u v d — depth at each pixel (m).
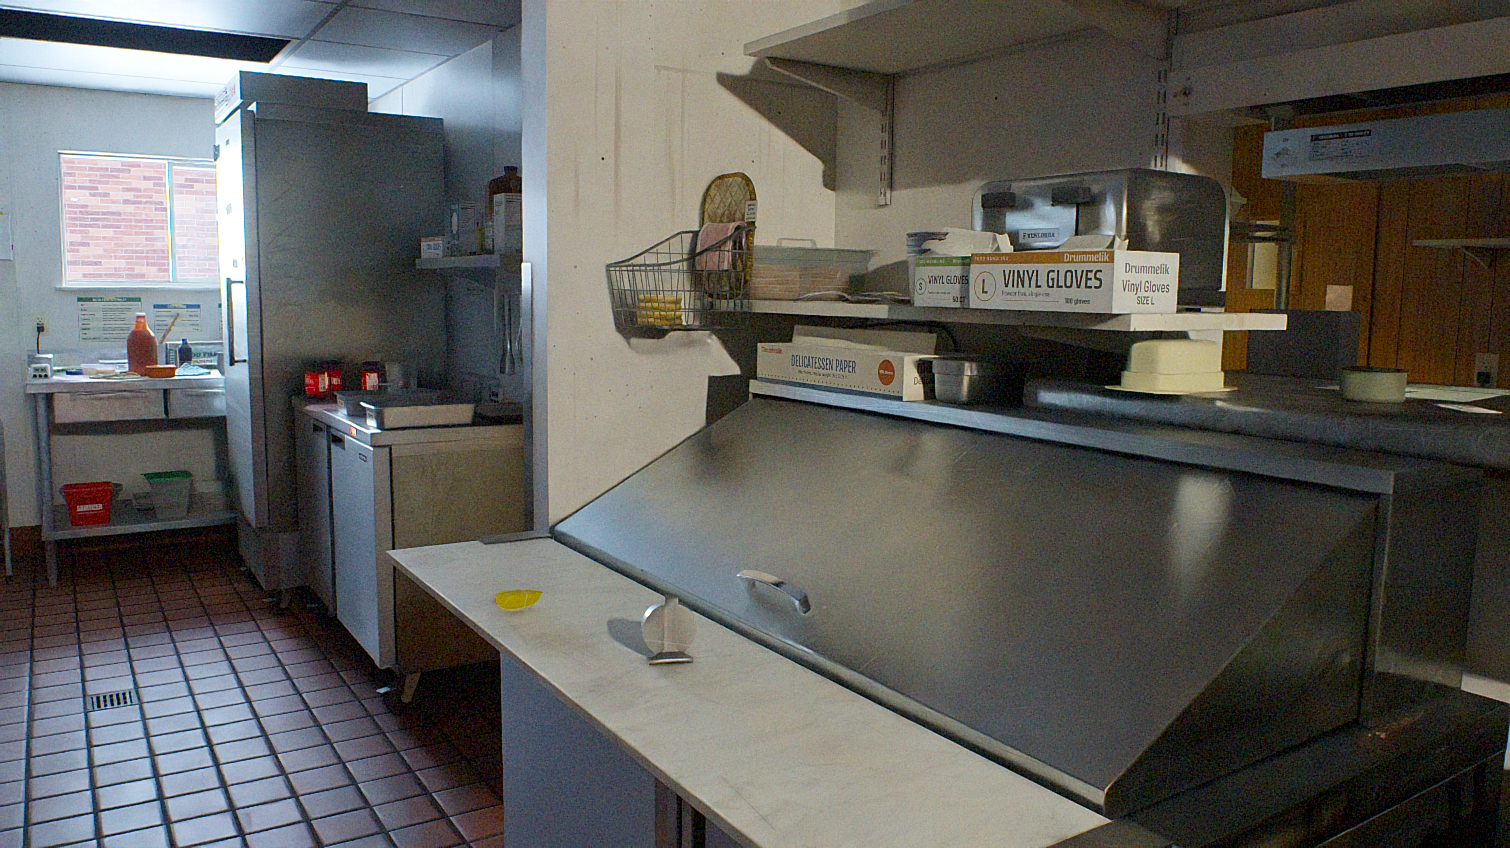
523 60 2.058
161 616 4.303
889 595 1.229
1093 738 0.916
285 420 4.219
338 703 3.456
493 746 3.157
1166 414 1.371
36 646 3.909
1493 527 1.300
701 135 2.160
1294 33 1.462
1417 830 1.038
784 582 1.284
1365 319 3.955
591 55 2.015
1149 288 1.333
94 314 5.232
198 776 2.911
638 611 1.383
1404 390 1.292
